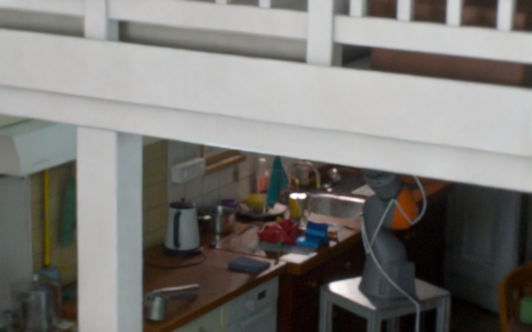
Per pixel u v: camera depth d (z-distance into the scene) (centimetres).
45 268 623.4
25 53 380.6
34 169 535.1
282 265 673.2
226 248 695.4
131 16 367.2
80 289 389.6
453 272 922.5
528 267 698.3
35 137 536.8
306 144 348.6
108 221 380.9
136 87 366.1
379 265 662.6
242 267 663.8
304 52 362.5
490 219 892.3
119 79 368.0
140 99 366.2
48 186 615.9
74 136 554.8
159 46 383.8
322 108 342.2
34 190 613.6
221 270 663.5
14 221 600.6
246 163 762.5
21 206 603.4
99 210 381.6
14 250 602.7
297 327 688.9
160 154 692.0
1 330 565.2
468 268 911.7
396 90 332.4
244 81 350.9
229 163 738.9
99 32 370.9
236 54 372.9
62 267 628.2
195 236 683.4
